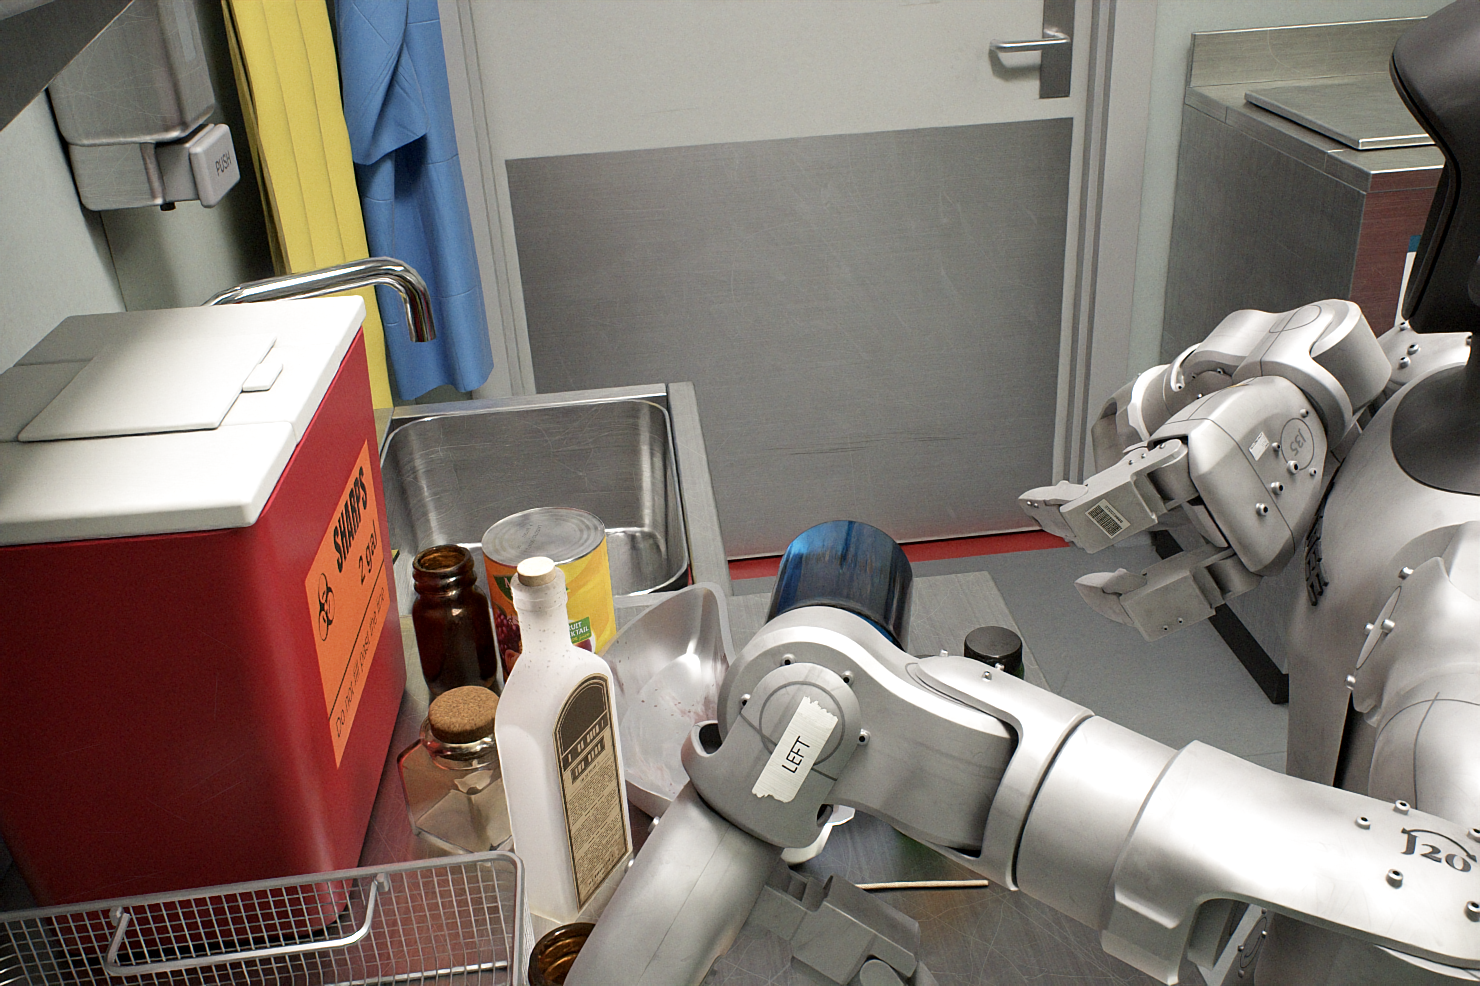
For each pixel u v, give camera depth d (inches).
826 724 16.17
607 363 100.20
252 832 25.13
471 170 89.89
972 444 106.60
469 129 88.68
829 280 99.17
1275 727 87.10
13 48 25.92
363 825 28.82
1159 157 95.11
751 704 16.47
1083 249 98.70
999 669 17.19
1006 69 93.71
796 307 99.84
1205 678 92.20
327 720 26.08
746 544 108.45
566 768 25.28
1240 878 13.94
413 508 53.79
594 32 89.65
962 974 25.05
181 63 39.59
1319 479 25.36
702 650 34.51
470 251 82.72
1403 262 72.97
